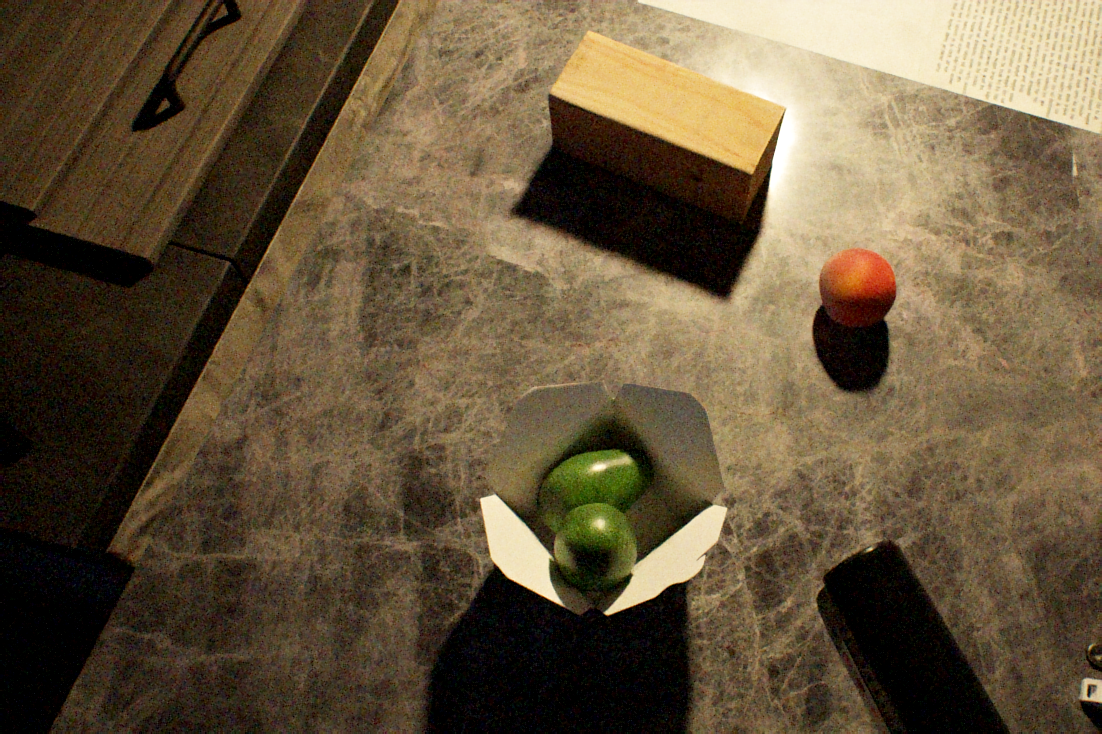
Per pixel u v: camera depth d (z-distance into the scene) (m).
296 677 0.810
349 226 0.990
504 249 0.988
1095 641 0.855
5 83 0.989
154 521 0.933
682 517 0.877
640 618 0.844
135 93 0.992
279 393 0.912
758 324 0.967
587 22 1.115
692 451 0.823
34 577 1.169
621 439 0.886
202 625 0.824
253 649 0.818
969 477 0.912
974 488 0.907
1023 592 0.870
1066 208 1.042
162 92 0.994
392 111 1.051
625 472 0.837
